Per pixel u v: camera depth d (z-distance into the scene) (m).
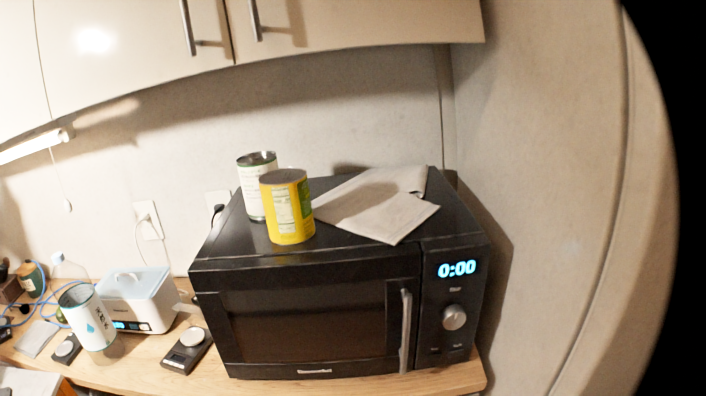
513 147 0.468
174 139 0.877
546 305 0.383
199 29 0.466
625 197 0.210
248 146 0.864
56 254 0.649
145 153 0.902
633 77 0.165
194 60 0.488
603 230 0.251
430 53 0.715
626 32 0.159
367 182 0.738
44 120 0.553
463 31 0.420
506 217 0.527
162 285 0.827
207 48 0.478
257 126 0.841
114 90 0.518
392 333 0.557
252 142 0.859
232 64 0.486
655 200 0.165
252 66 0.780
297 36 0.459
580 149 0.283
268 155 0.664
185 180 0.922
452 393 0.550
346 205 0.654
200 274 0.548
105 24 0.469
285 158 0.867
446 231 0.518
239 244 0.597
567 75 0.278
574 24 0.231
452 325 0.512
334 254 0.525
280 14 0.447
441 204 0.602
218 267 0.545
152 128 0.870
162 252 1.031
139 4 0.453
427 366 0.586
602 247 0.255
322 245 0.550
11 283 1.037
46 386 0.624
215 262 0.560
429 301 0.522
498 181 0.549
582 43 0.229
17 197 1.028
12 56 0.499
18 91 0.531
